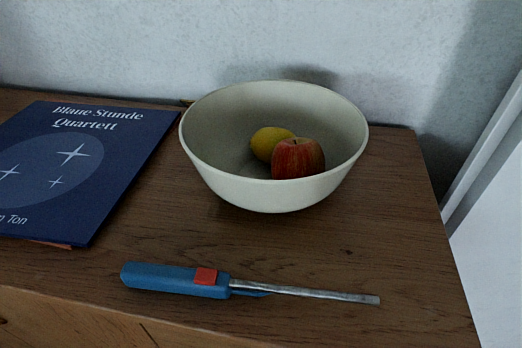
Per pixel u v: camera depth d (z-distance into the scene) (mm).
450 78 497
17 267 340
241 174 448
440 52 474
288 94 467
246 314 300
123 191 411
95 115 562
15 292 328
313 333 286
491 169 393
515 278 551
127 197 423
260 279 328
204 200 418
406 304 307
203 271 300
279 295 315
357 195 424
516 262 516
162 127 531
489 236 471
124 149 483
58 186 419
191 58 566
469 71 484
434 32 457
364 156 490
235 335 285
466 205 442
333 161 428
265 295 315
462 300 310
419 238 368
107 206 390
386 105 551
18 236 359
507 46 450
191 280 298
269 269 337
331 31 485
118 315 309
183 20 521
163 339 379
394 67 503
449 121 548
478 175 418
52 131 522
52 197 403
